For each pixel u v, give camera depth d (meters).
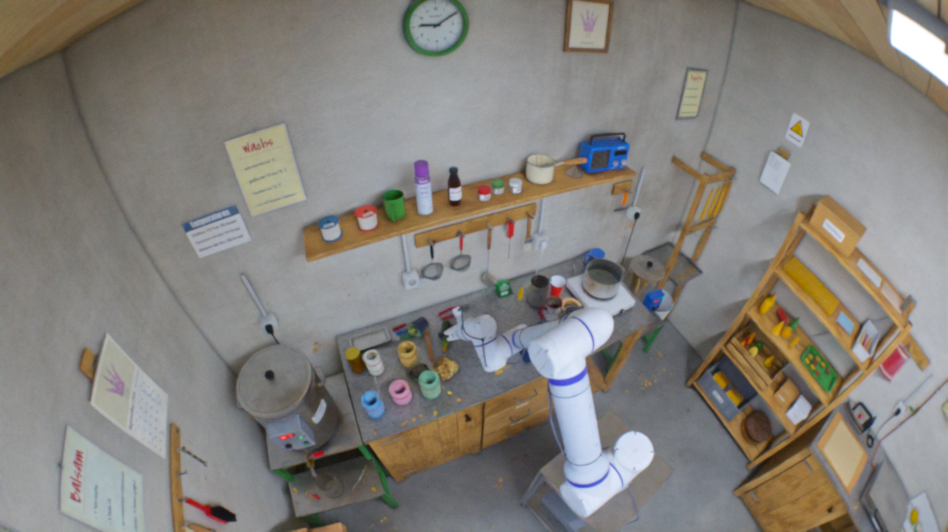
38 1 0.142
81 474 0.419
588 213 1.956
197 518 0.815
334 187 1.293
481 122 1.357
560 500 1.675
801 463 1.177
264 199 1.192
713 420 2.123
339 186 1.299
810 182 1.347
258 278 1.395
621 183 1.877
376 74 1.085
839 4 0.351
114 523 0.444
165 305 1.153
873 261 1.038
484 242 1.786
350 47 0.991
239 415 1.536
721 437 2.015
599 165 1.574
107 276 0.793
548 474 1.346
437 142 1.344
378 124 1.206
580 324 0.967
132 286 0.937
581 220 1.971
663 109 1.661
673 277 2.304
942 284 0.588
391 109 1.188
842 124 1.034
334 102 1.091
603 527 1.153
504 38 1.154
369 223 1.290
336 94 1.076
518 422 1.975
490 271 1.941
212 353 1.480
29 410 0.333
